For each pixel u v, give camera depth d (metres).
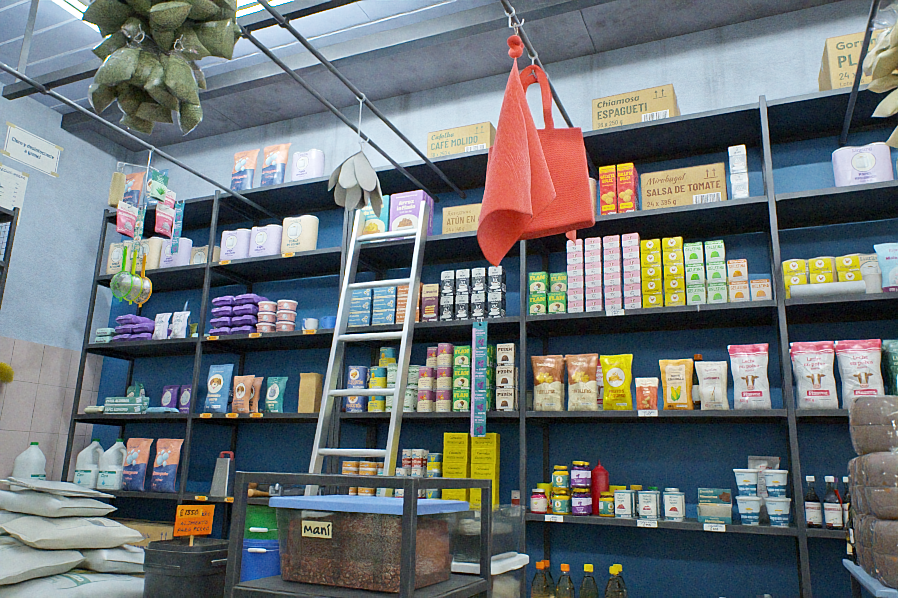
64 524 3.170
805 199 2.891
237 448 4.171
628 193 3.143
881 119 3.076
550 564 3.270
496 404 3.150
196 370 3.904
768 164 2.890
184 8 1.757
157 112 1.898
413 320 3.288
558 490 2.951
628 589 3.106
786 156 3.268
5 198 4.259
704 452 3.111
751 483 2.668
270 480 1.656
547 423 3.364
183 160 4.963
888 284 2.660
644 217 3.147
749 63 3.446
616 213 3.112
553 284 3.216
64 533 3.086
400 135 3.224
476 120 4.025
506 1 2.292
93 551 3.252
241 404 3.758
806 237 3.149
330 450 3.135
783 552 2.897
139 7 1.782
